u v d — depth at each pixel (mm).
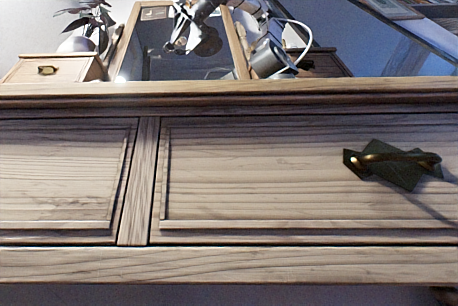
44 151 212
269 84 244
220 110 242
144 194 181
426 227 158
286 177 188
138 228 163
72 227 164
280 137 216
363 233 158
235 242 156
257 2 658
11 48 704
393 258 147
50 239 161
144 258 151
